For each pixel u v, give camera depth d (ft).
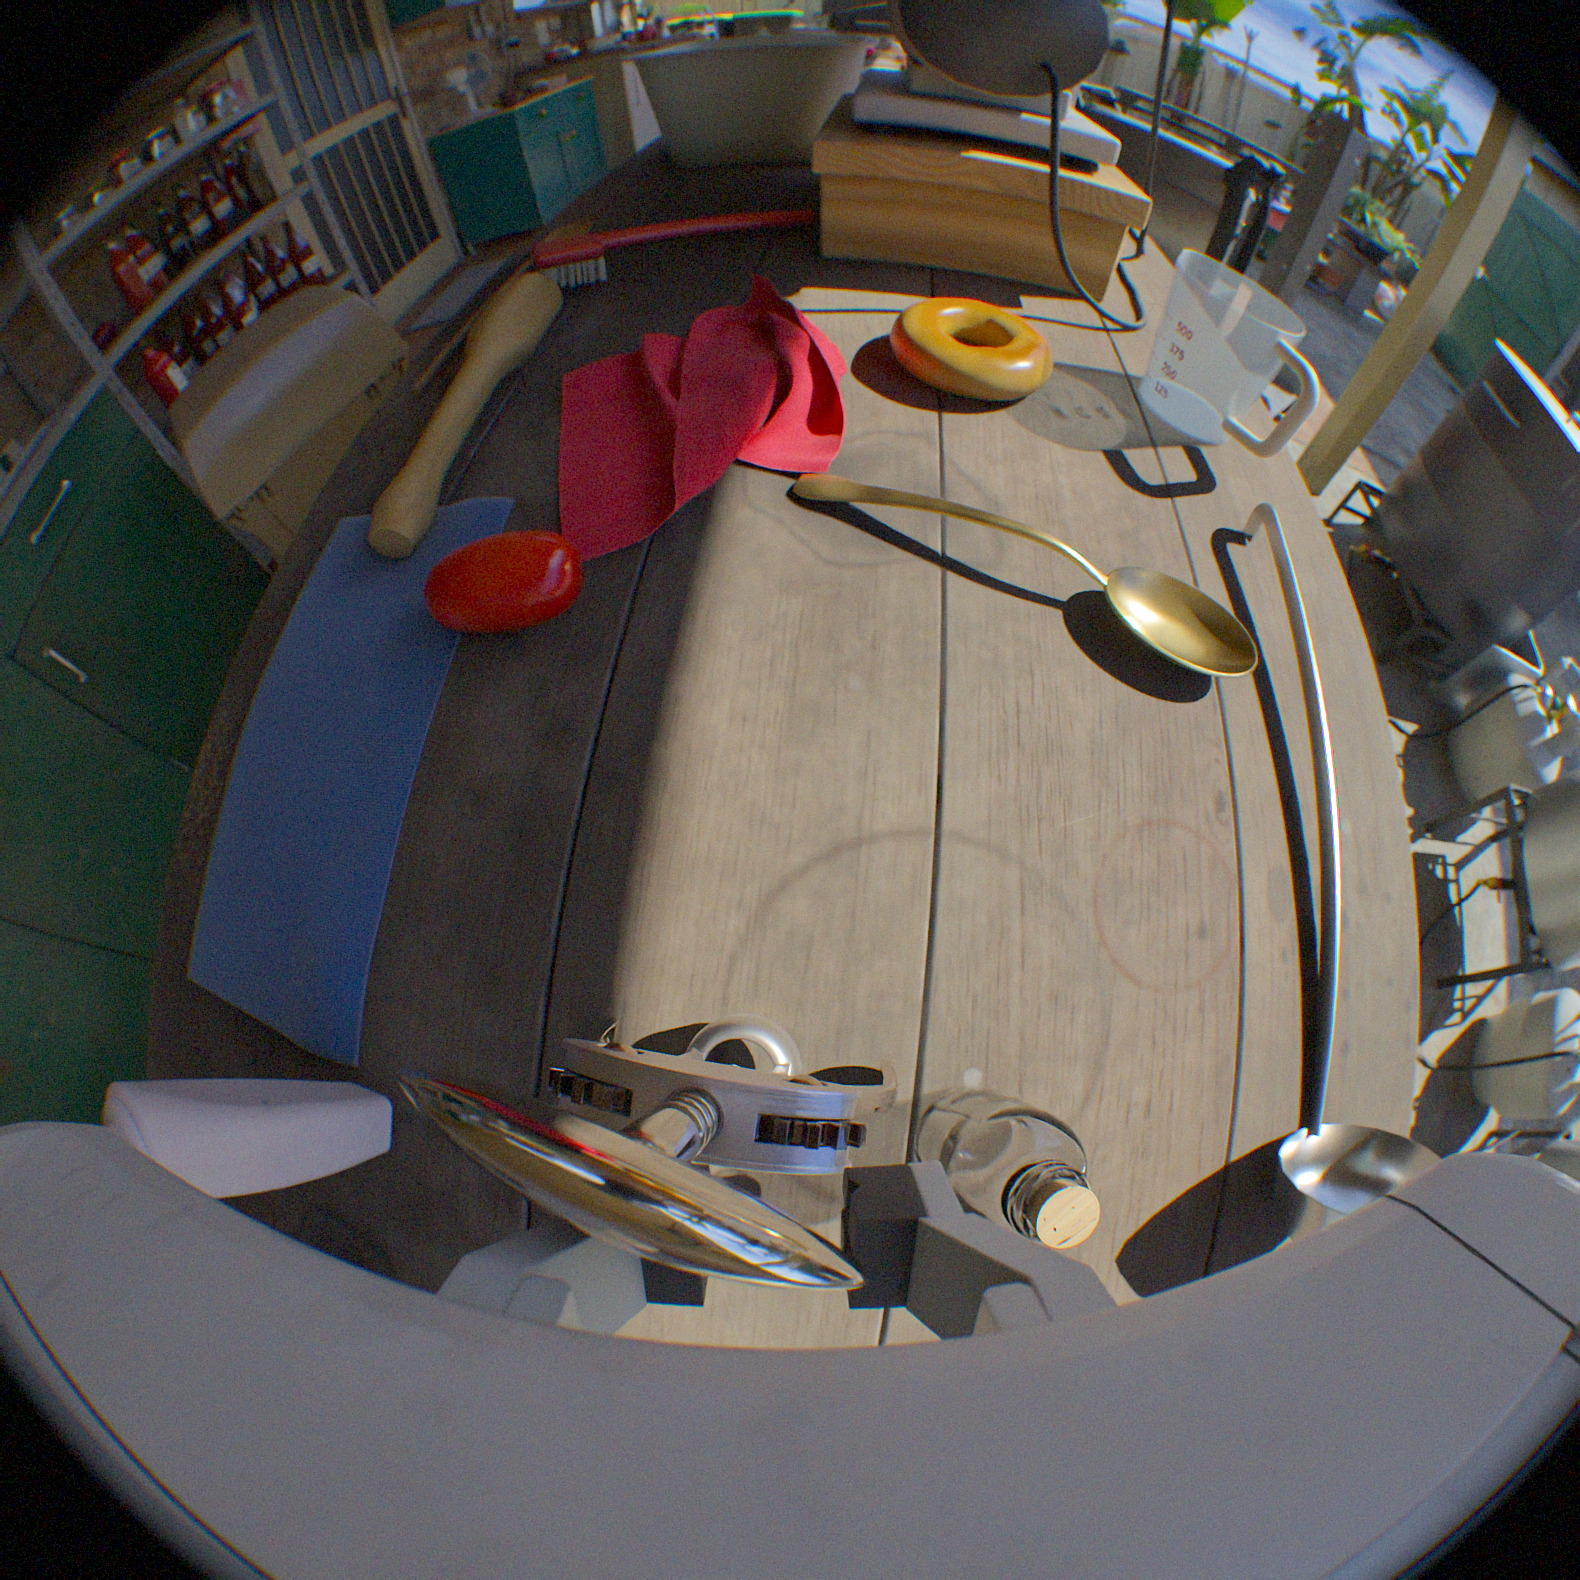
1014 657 0.867
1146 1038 0.699
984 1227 0.216
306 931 0.725
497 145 4.405
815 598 0.898
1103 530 0.951
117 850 2.249
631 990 0.728
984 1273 0.193
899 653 0.868
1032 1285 0.171
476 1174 0.644
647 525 0.934
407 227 4.753
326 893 0.746
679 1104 0.309
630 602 0.905
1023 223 1.069
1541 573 2.035
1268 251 6.619
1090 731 0.831
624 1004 0.723
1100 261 1.118
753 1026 0.604
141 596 2.221
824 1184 0.655
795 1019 0.718
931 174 0.939
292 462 2.232
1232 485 1.013
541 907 0.758
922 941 0.746
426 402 1.118
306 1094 0.523
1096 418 1.056
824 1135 0.362
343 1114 0.543
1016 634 0.879
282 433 2.053
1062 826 0.789
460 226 5.634
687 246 1.330
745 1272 0.166
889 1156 0.665
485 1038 0.703
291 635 0.895
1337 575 0.951
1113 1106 0.674
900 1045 0.707
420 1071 0.204
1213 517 0.977
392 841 0.780
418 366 1.186
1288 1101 0.656
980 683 0.853
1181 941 0.737
